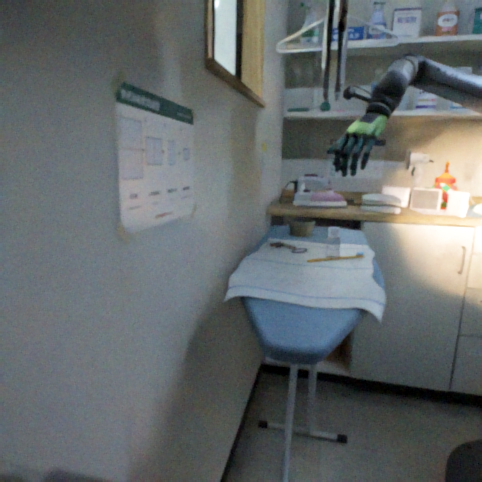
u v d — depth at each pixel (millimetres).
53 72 385
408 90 1988
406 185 2089
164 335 712
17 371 367
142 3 548
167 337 727
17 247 356
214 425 1129
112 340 533
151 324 654
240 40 1429
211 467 1130
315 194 1786
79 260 448
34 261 378
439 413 1701
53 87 387
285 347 560
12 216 348
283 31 1940
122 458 586
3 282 343
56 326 417
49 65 379
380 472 1375
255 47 1431
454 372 1694
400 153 2062
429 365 1714
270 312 679
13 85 339
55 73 388
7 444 361
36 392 394
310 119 2092
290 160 2211
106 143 485
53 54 384
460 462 1367
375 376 1786
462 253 1580
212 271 993
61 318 424
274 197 2048
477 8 1698
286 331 606
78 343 458
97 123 463
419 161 1919
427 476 1361
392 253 1648
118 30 493
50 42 379
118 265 534
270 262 999
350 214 1655
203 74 820
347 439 1534
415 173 1959
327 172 2175
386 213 1658
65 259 424
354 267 966
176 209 721
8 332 353
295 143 2184
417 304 1669
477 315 1619
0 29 322
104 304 507
